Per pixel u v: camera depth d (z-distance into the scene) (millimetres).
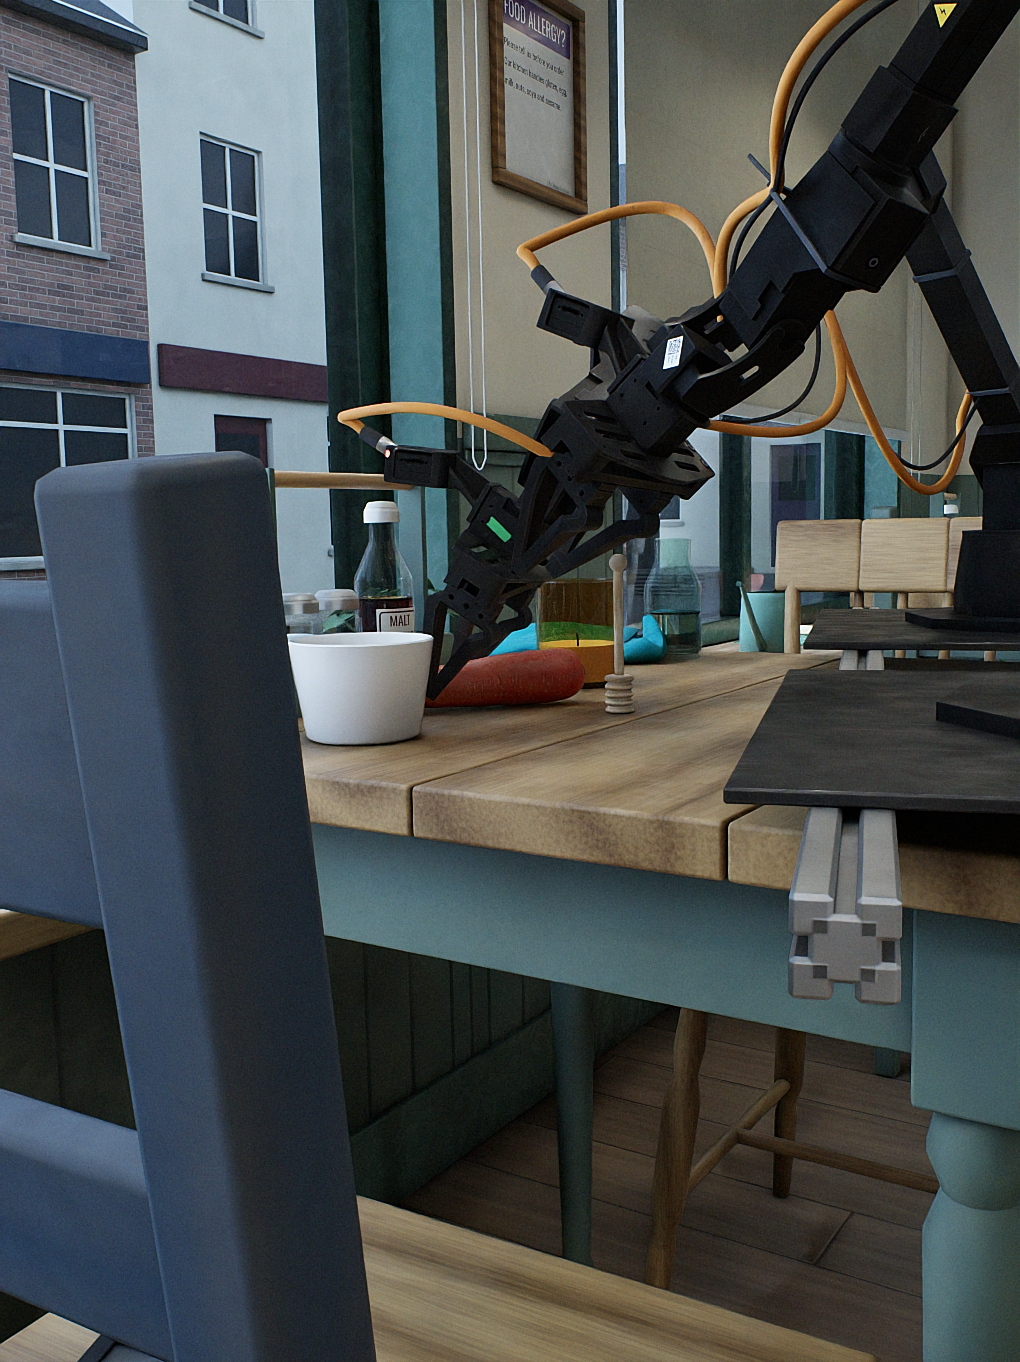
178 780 241
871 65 3065
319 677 781
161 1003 257
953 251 1020
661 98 2168
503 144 1784
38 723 272
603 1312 706
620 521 834
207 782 244
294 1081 270
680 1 2214
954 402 3819
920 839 535
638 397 778
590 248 2025
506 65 1804
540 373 1918
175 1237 273
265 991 261
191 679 240
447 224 1706
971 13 627
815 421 911
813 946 355
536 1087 1979
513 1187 1734
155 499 231
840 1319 1435
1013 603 1091
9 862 289
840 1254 1561
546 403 1936
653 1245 1361
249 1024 257
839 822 441
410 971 1716
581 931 699
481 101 1760
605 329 789
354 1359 292
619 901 684
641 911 678
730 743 773
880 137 659
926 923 582
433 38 1665
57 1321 707
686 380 736
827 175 687
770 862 563
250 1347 269
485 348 1794
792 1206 1672
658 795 631
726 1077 2063
